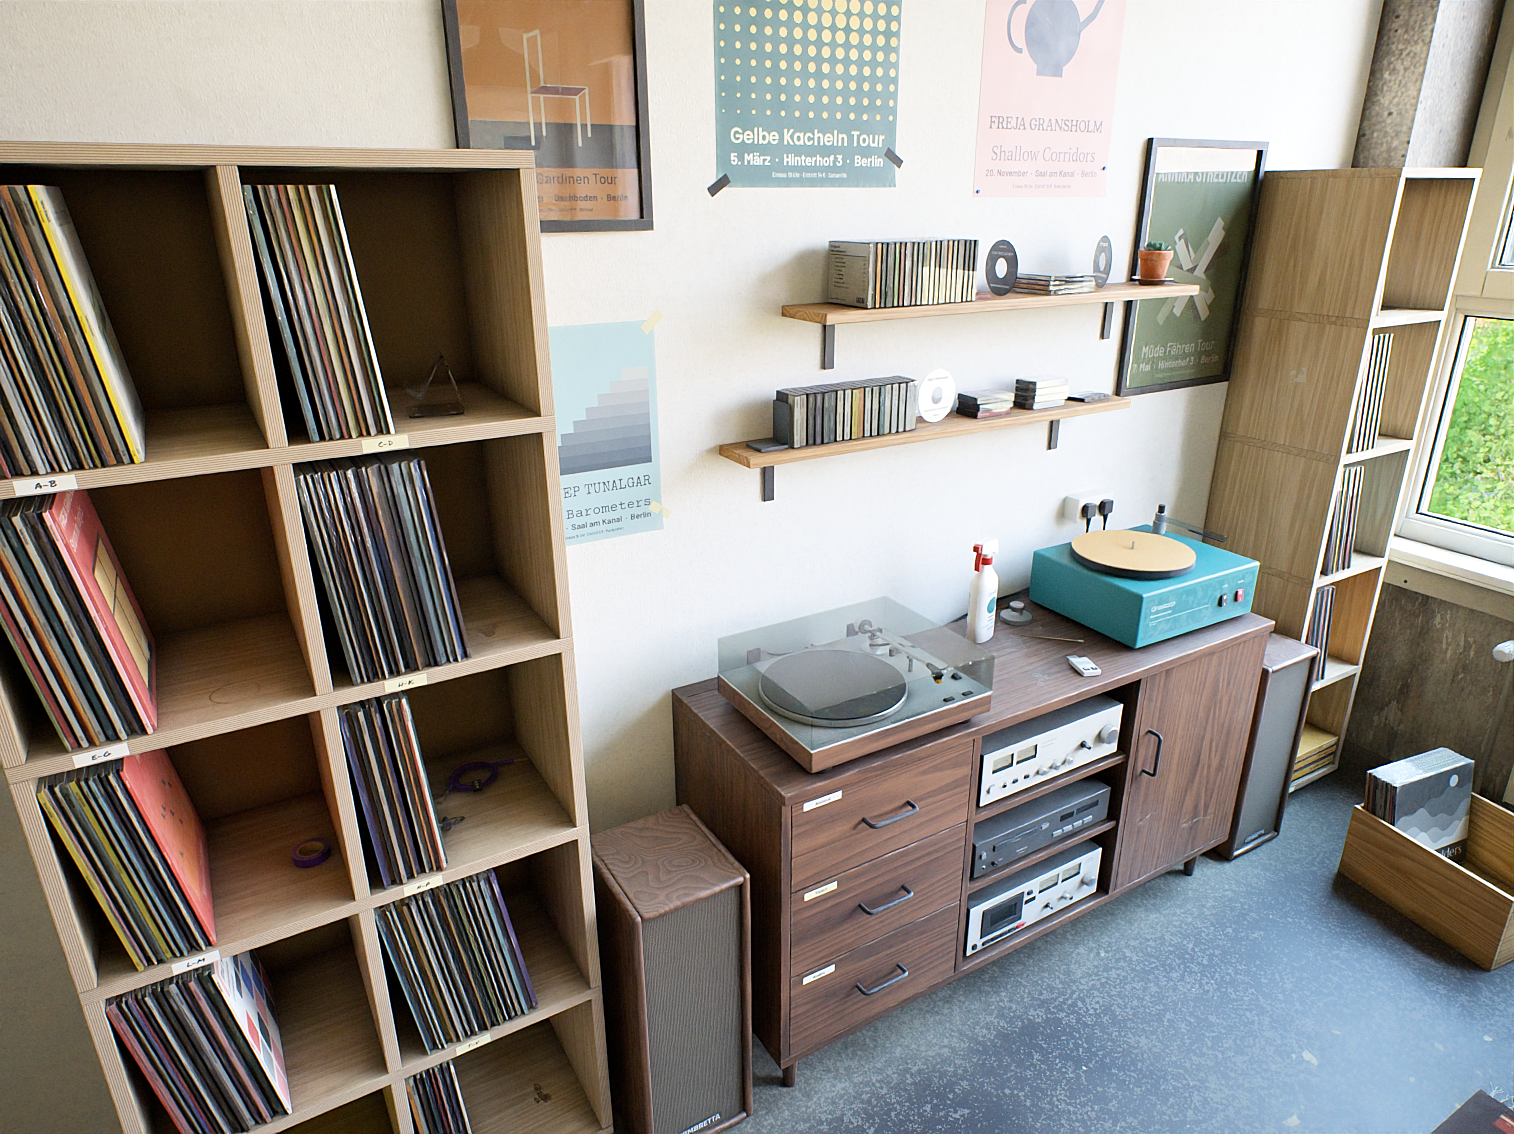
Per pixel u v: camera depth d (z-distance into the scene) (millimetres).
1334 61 2618
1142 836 2440
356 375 1261
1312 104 2625
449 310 1629
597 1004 1804
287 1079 1604
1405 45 2622
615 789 2123
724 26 1731
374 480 1321
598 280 1755
